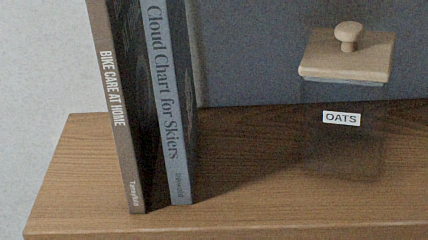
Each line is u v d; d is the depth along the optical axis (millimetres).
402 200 668
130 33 638
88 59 809
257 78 813
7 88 839
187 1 758
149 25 570
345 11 755
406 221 643
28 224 685
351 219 652
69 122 835
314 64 636
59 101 847
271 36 779
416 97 818
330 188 692
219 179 719
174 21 605
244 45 787
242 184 709
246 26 773
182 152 649
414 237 651
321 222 652
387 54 640
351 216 655
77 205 703
